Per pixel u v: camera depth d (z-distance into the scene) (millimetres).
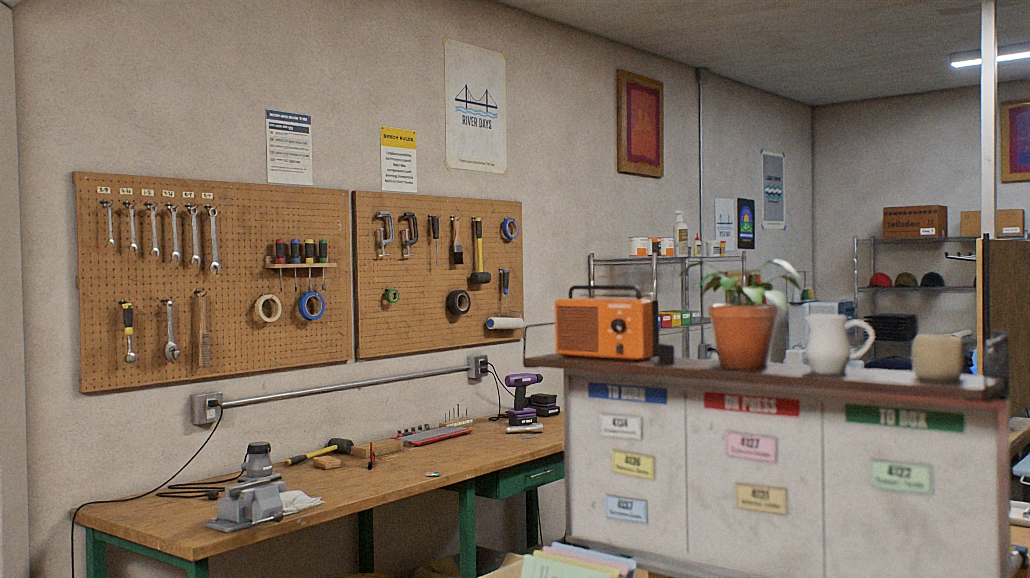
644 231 5762
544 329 4936
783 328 7505
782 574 1784
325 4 3755
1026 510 2825
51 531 2901
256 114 3493
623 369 1811
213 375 3319
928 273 7229
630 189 5629
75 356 2957
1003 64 6409
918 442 1620
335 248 3762
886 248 7628
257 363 3466
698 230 6333
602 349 1900
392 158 4047
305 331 3643
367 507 3001
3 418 2664
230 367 3374
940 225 7083
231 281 3377
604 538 2040
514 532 4735
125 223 3059
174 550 2562
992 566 1553
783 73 6541
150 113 3156
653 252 4979
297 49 3644
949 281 7336
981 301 3304
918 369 1524
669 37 5415
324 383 3752
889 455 1651
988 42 4550
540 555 1983
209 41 3335
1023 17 5150
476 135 4492
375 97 3970
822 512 1730
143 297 3109
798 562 1763
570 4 4682
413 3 4152
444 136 4314
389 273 4001
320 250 3653
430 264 4207
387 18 4026
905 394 1625
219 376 3368
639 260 5683
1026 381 3954
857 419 1684
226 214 3360
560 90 5048
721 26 5185
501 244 4607
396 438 3993
